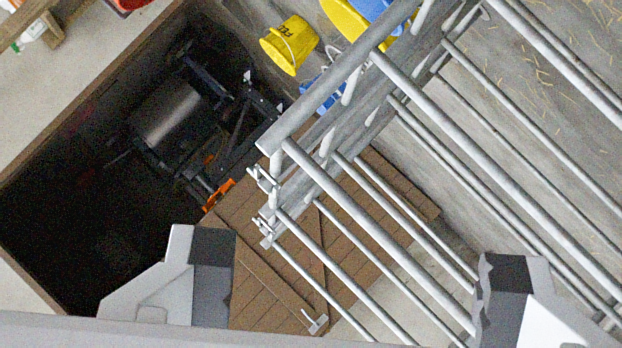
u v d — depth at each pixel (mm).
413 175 7236
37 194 9888
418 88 2175
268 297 7336
